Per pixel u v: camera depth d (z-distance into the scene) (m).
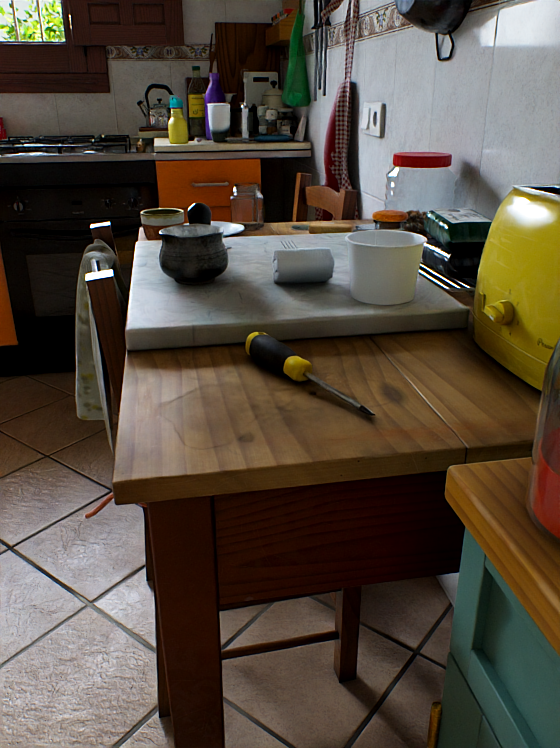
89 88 2.793
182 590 0.626
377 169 1.757
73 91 2.787
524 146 1.044
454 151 1.292
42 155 2.333
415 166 1.222
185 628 0.645
